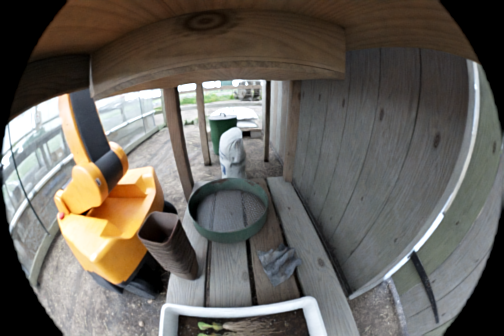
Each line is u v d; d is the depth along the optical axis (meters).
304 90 0.837
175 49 0.172
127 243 0.344
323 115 0.678
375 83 0.328
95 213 0.441
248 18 0.161
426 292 0.169
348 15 0.120
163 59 0.176
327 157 0.686
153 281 0.495
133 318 0.297
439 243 0.213
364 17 0.107
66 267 0.295
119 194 0.549
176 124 0.640
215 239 0.517
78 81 0.116
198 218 0.626
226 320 0.273
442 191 0.153
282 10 0.153
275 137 1.652
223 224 0.604
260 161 1.531
